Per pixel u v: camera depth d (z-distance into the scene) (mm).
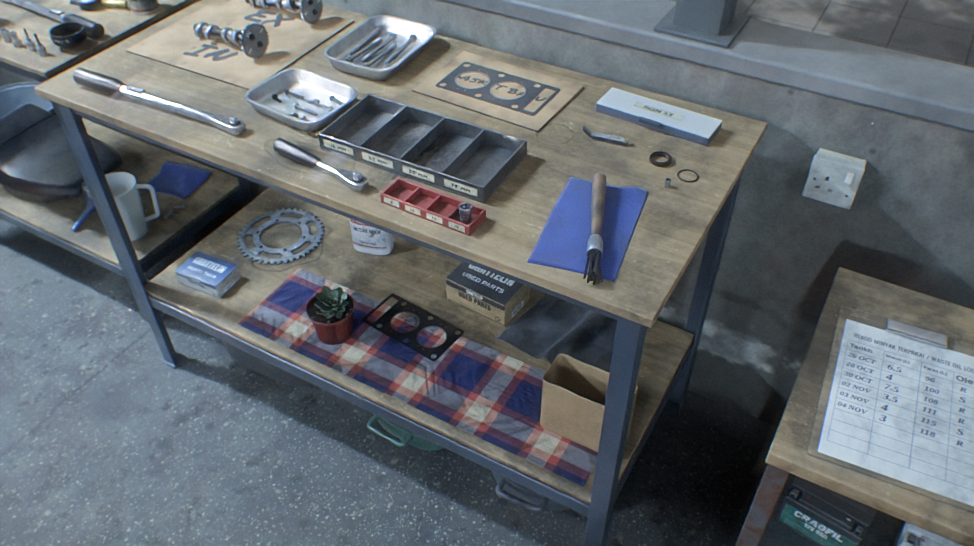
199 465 1865
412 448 1898
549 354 1738
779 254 1638
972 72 1373
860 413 1161
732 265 1714
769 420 1936
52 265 2369
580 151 1381
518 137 1413
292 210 2123
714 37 1452
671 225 1235
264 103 1493
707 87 1496
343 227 2081
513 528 1746
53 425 1949
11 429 1941
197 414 1972
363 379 1710
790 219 1576
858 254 1548
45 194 2224
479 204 1275
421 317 1841
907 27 3464
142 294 1912
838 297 1341
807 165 1490
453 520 1760
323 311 1719
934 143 1351
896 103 1339
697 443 1905
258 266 1973
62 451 1895
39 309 2237
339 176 1307
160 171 2353
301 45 1656
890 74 1369
